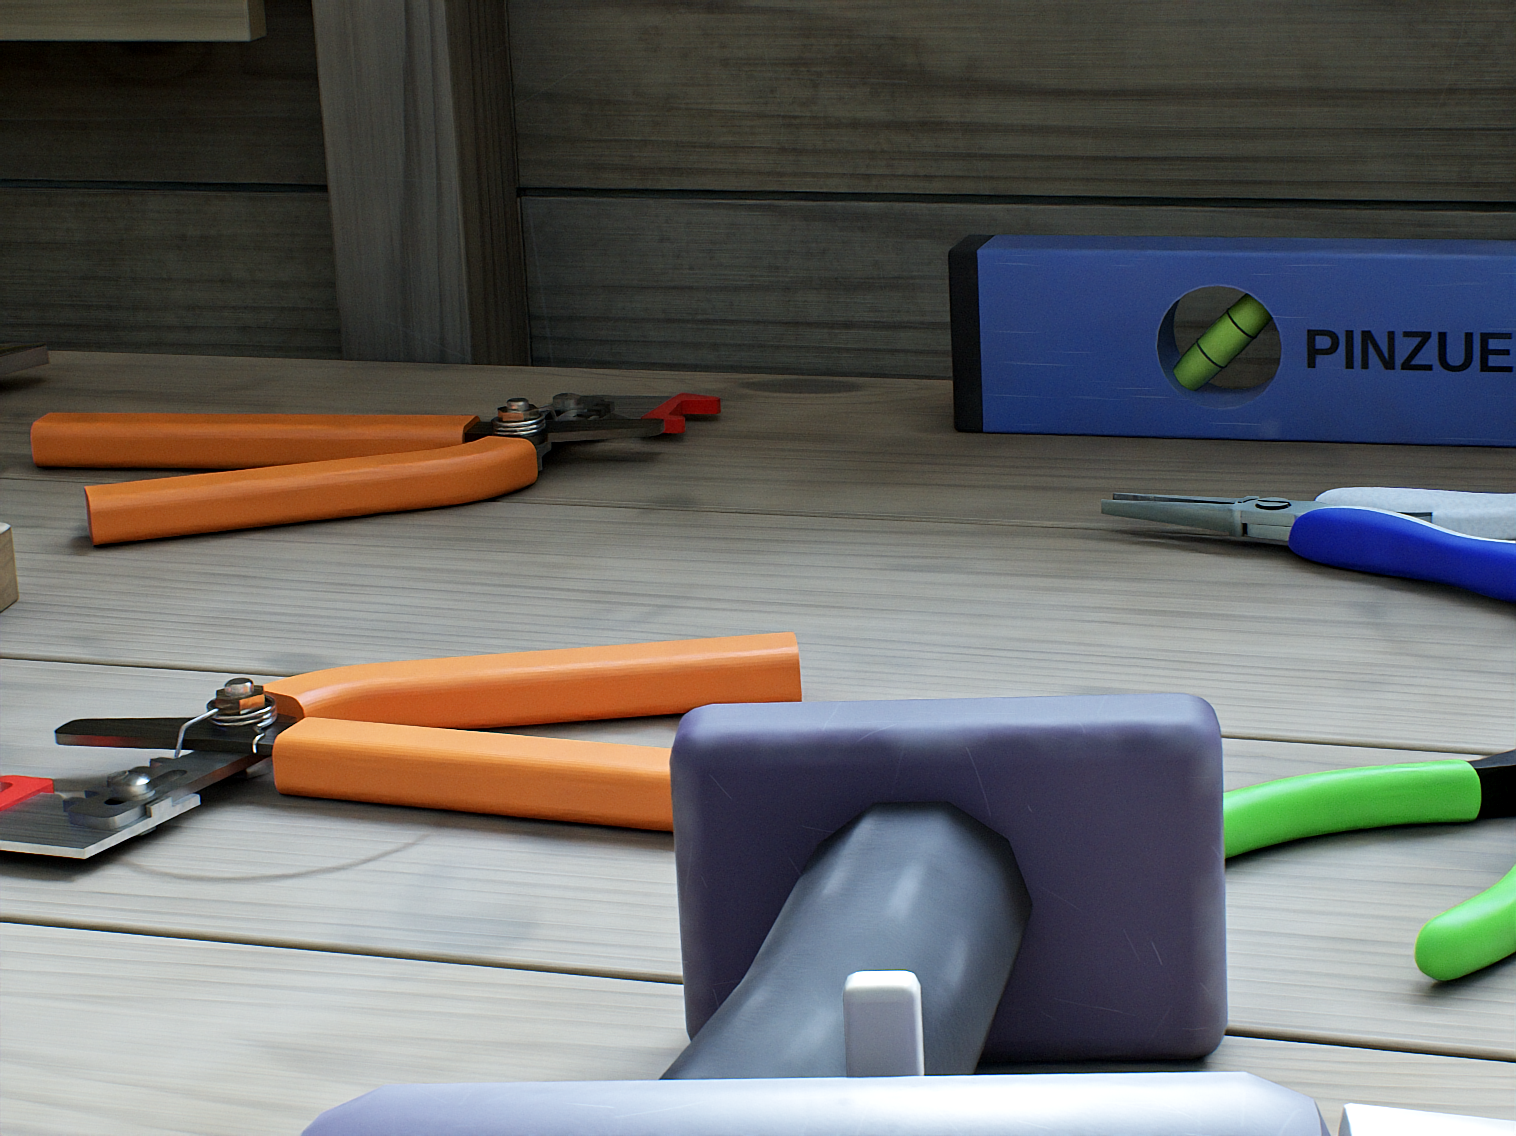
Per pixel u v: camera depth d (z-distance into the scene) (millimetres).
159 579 918
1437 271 966
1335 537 869
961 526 928
